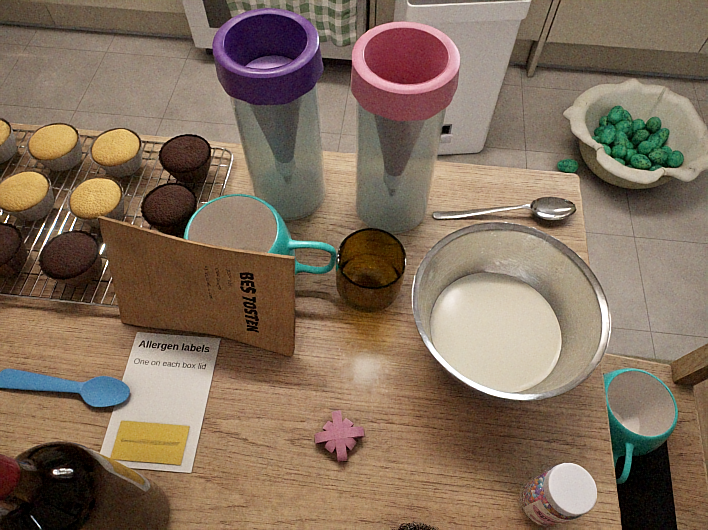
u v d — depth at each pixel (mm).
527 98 1906
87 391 599
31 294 648
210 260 545
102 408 596
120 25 2046
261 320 598
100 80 1941
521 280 642
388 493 554
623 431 771
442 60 548
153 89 1919
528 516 533
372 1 1775
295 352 631
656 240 1607
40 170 766
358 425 589
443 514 544
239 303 584
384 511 545
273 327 602
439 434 584
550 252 602
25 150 762
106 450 573
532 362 592
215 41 538
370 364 624
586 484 470
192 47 2034
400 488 556
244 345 635
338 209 735
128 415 591
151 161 776
